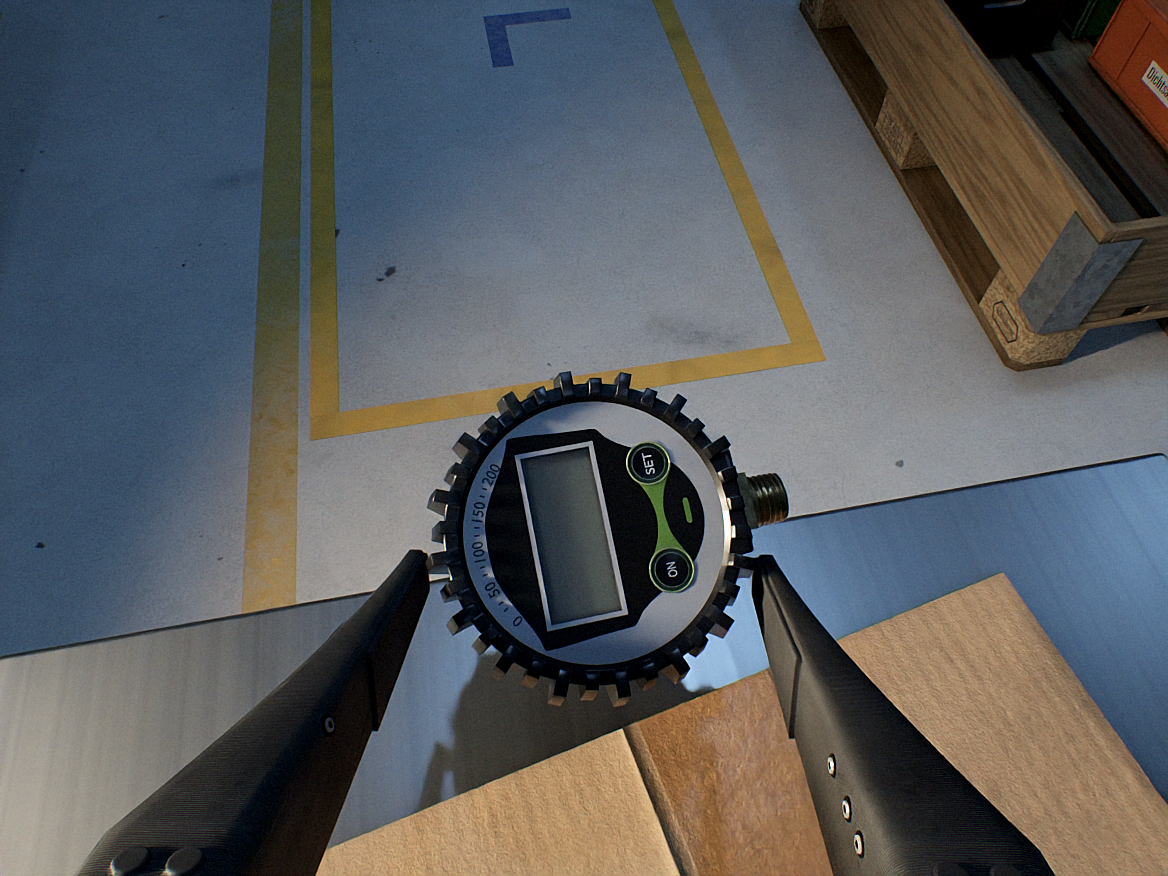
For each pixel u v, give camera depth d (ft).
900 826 0.362
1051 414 4.665
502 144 5.943
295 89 6.289
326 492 4.385
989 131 4.641
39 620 3.997
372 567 4.151
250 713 0.441
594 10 6.886
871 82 6.233
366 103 6.200
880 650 0.918
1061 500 1.037
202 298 5.133
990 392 4.748
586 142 5.956
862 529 1.015
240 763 0.399
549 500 0.628
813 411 4.674
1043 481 1.052
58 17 6.818
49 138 5.972
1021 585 0.975
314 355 4.886
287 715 0.438
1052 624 0.949
